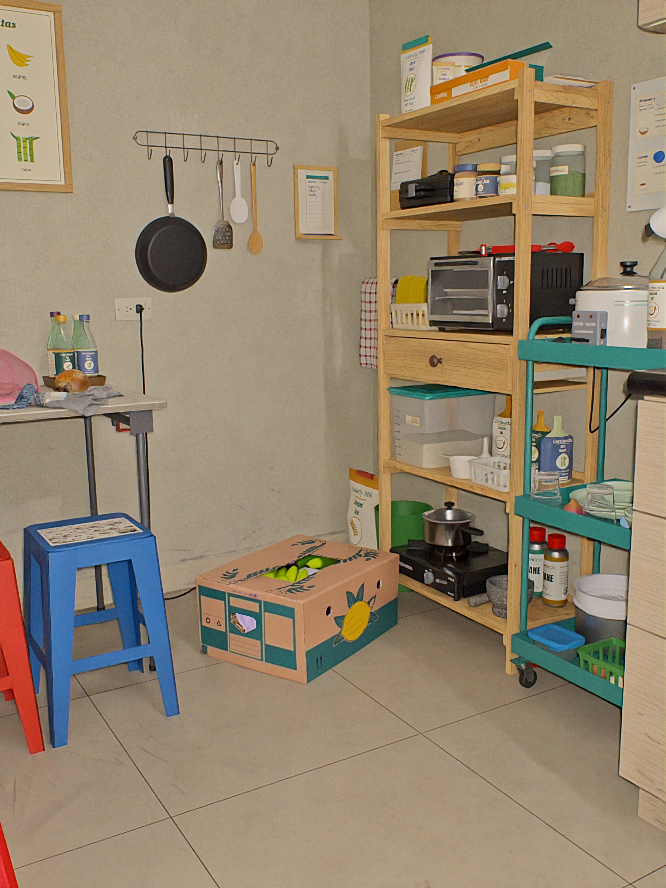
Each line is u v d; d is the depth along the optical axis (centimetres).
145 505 222.6
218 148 276.9
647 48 203.0
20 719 205.5
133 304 270.5
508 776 178.4
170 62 265.7
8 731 199.9
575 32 221.1
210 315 285.0
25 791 175.6
